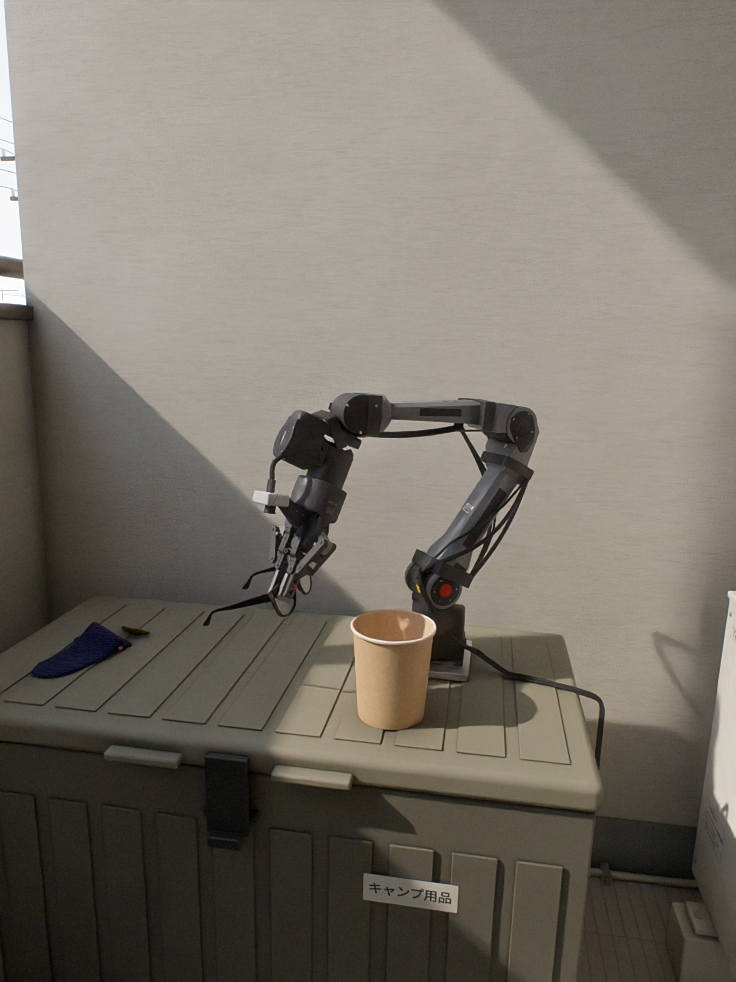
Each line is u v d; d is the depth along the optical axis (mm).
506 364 1277
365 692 931
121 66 1279
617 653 1355
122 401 1414
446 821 872
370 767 865
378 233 1266
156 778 929
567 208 1207
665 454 1265
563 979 892
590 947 1258
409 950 916
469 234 1242
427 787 857
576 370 1260
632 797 1411
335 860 905
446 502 1348
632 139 1169
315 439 956
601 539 1315
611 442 1276
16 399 1393
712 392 1230
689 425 1248
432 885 889
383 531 1381
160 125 1289
